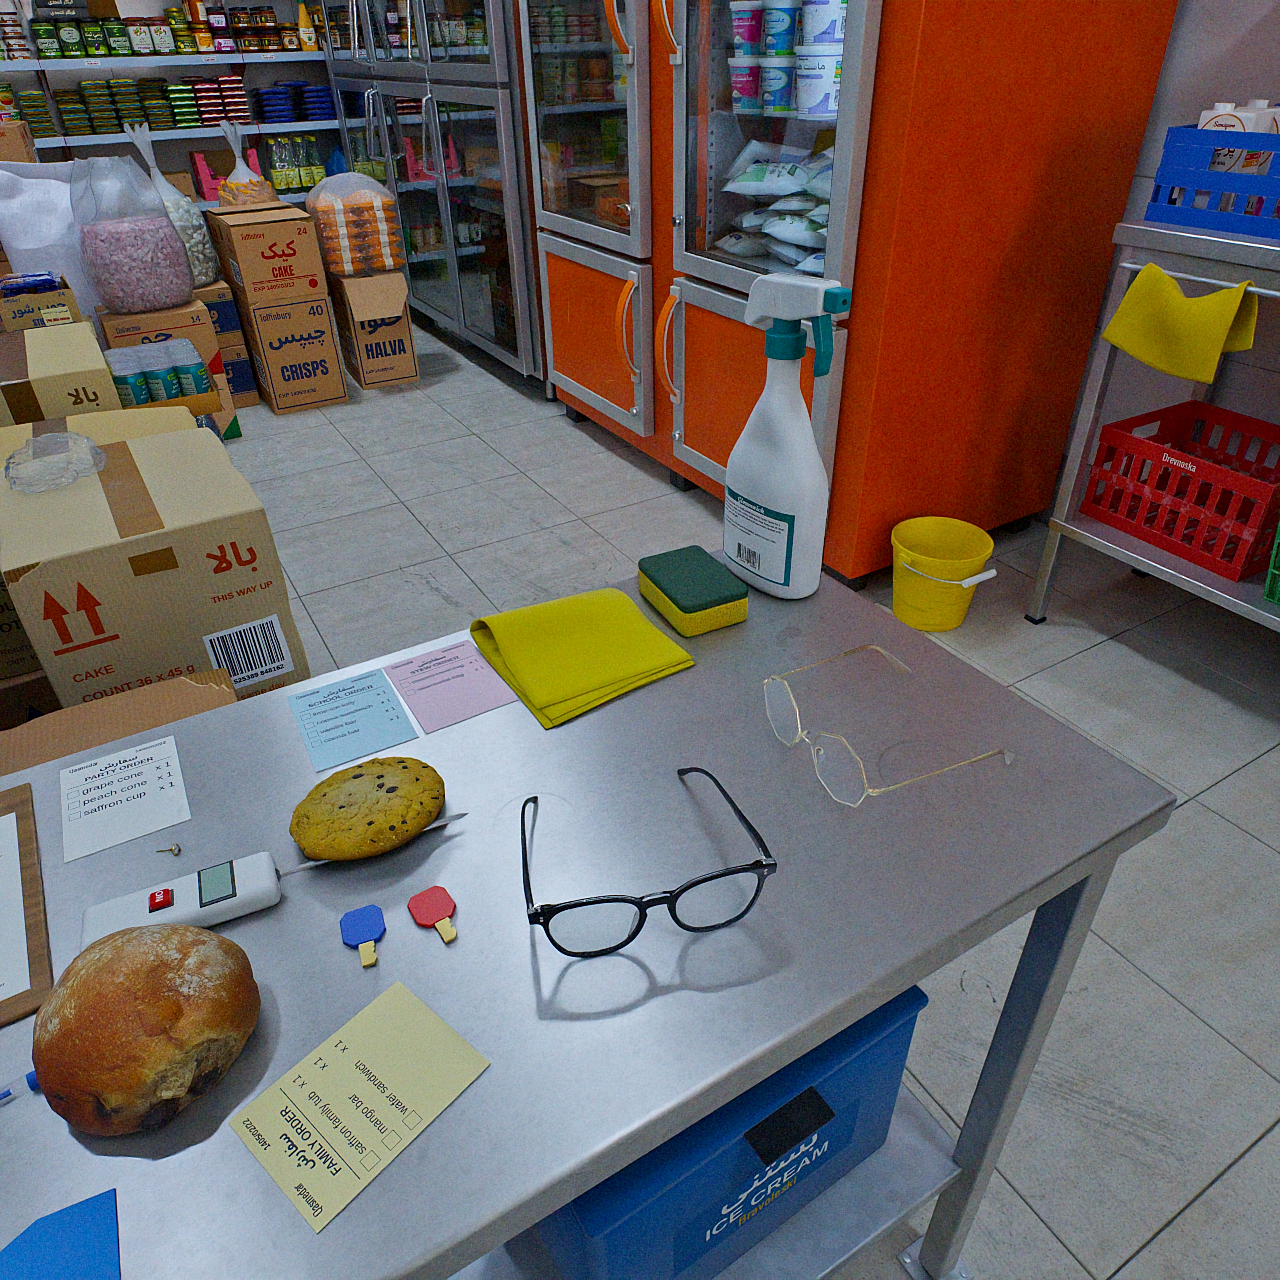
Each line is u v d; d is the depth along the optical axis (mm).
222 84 4300
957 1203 904
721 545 2459
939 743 643
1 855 568
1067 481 1911
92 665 1074
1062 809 586
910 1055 1227
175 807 605
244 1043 449
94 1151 418
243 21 4281
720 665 728
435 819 591
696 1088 437
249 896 522
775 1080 712
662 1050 453
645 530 2544
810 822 582
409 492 2794
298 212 3211
